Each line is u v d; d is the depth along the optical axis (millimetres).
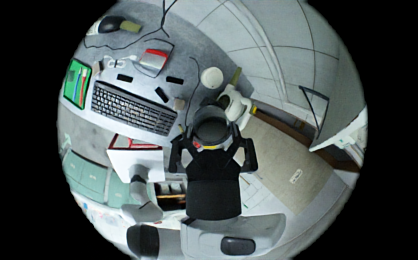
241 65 426
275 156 1139
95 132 596
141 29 154
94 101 156
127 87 248
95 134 601
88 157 525
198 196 81
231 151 135
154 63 238
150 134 387
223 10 131
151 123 348
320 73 120
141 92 291
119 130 289
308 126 1000
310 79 179
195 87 403
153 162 542
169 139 454
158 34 207
